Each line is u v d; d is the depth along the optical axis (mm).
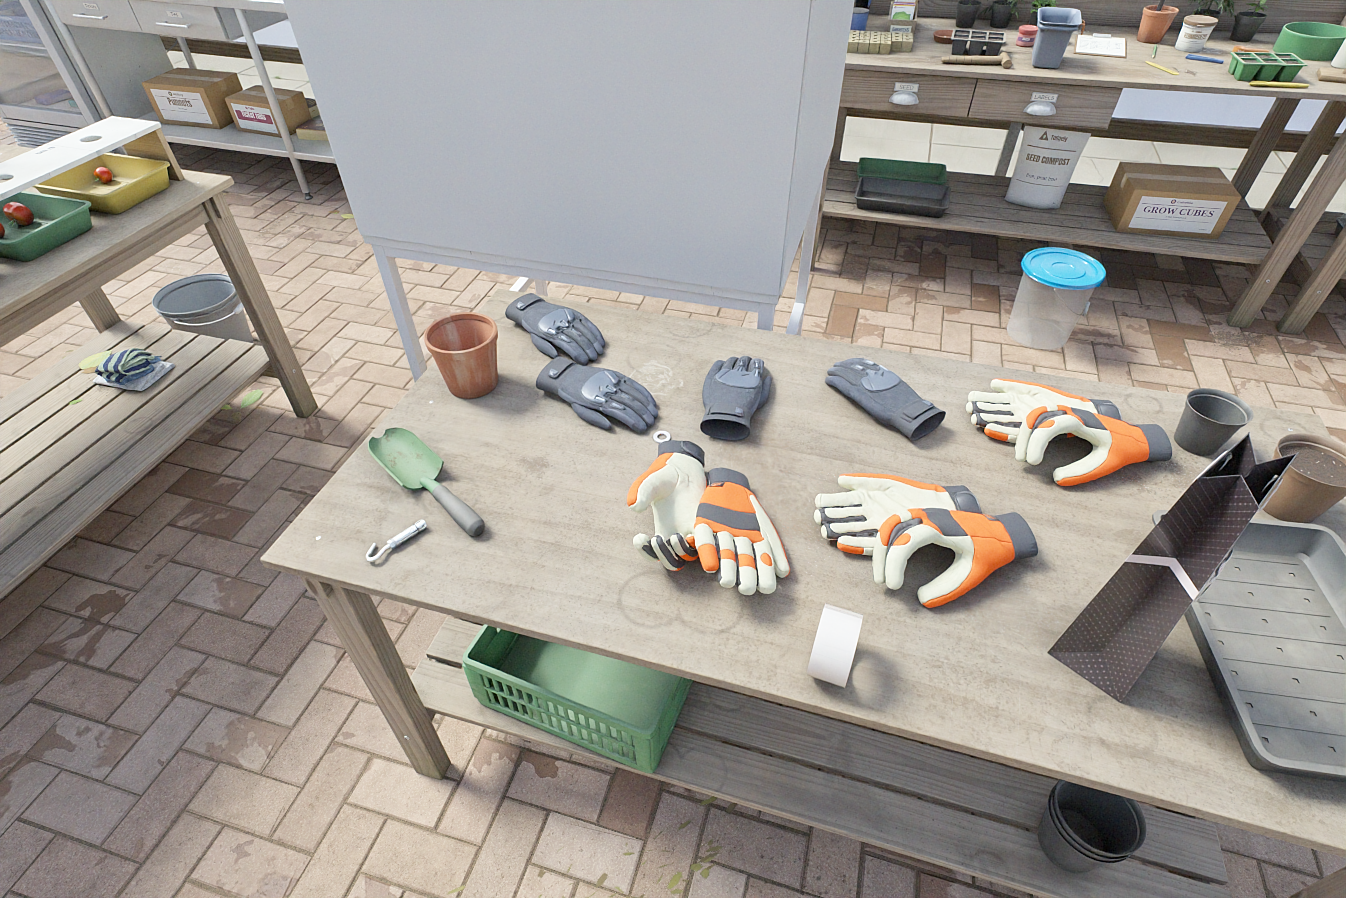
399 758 1697
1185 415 1230
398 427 1317
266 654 1895
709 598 1044
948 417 1321
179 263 3354
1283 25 2771
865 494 1150
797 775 1408
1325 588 1042
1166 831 1334
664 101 1464
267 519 2231
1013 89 2569
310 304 3097
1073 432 1202
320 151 3665
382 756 1703
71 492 1988
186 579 2072
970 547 1027
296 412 2553
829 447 1268
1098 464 1179
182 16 3334
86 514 1929
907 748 1445
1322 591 1042
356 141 1732
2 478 2029
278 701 1803
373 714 1775
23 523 1909
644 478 1088
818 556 1097
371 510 1173
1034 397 1319
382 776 1667
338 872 1527
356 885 1510
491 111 1584
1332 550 1047
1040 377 1401
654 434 1291
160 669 1870
